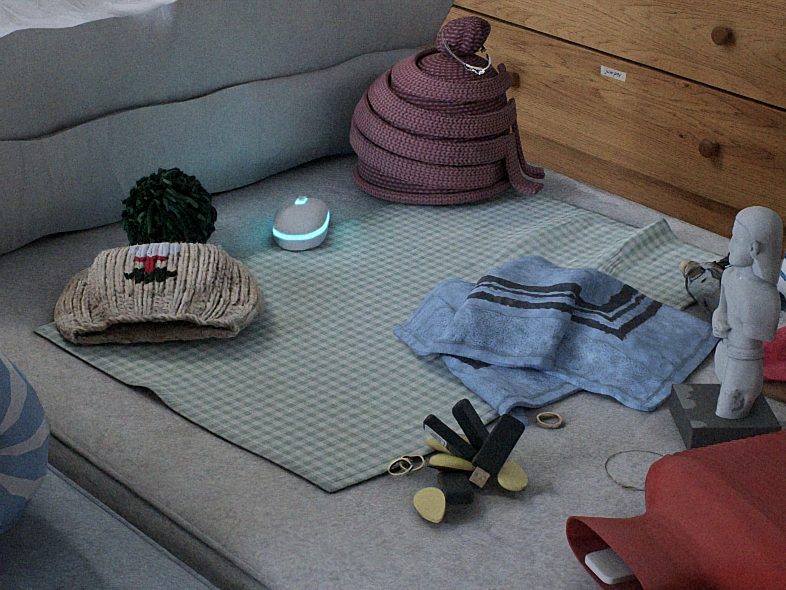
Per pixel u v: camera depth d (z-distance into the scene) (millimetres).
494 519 1287
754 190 3120
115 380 1466
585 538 1217
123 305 1517
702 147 3142
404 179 1820
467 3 3548
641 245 1743
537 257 1641
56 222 1722
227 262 1576
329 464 1345
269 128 1873
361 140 1842
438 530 1270
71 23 1672
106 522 1272
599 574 1162
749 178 3122
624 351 1497
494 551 1248
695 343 1540
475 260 1717
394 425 1406
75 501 1295
